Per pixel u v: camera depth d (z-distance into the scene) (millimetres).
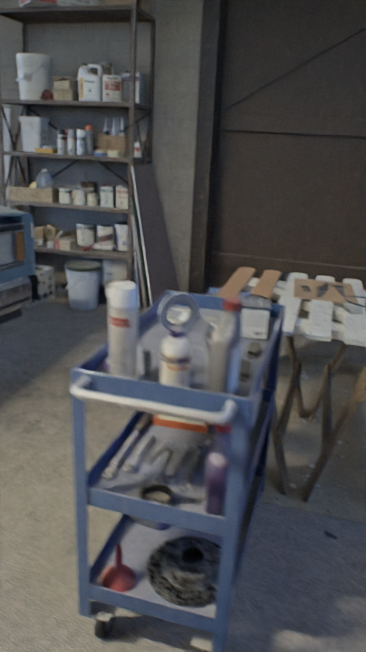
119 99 4153
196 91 4362
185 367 1194
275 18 4305
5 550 1853
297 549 1931
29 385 3081
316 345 3933
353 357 3743
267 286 2495
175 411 1076
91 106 4610
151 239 4381
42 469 2318
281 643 1555
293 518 2093
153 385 1168
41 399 2927
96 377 1202
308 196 4683
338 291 2452
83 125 4714
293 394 2528
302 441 2644
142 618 1617
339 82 4329
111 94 4121
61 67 4601
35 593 1684
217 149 4693
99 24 4399
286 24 4297
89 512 2068
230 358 1145
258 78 4466
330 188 4612
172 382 1197
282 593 1735
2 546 1870
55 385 3099
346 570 1843
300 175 4646
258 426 1739
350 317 2104
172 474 1458
